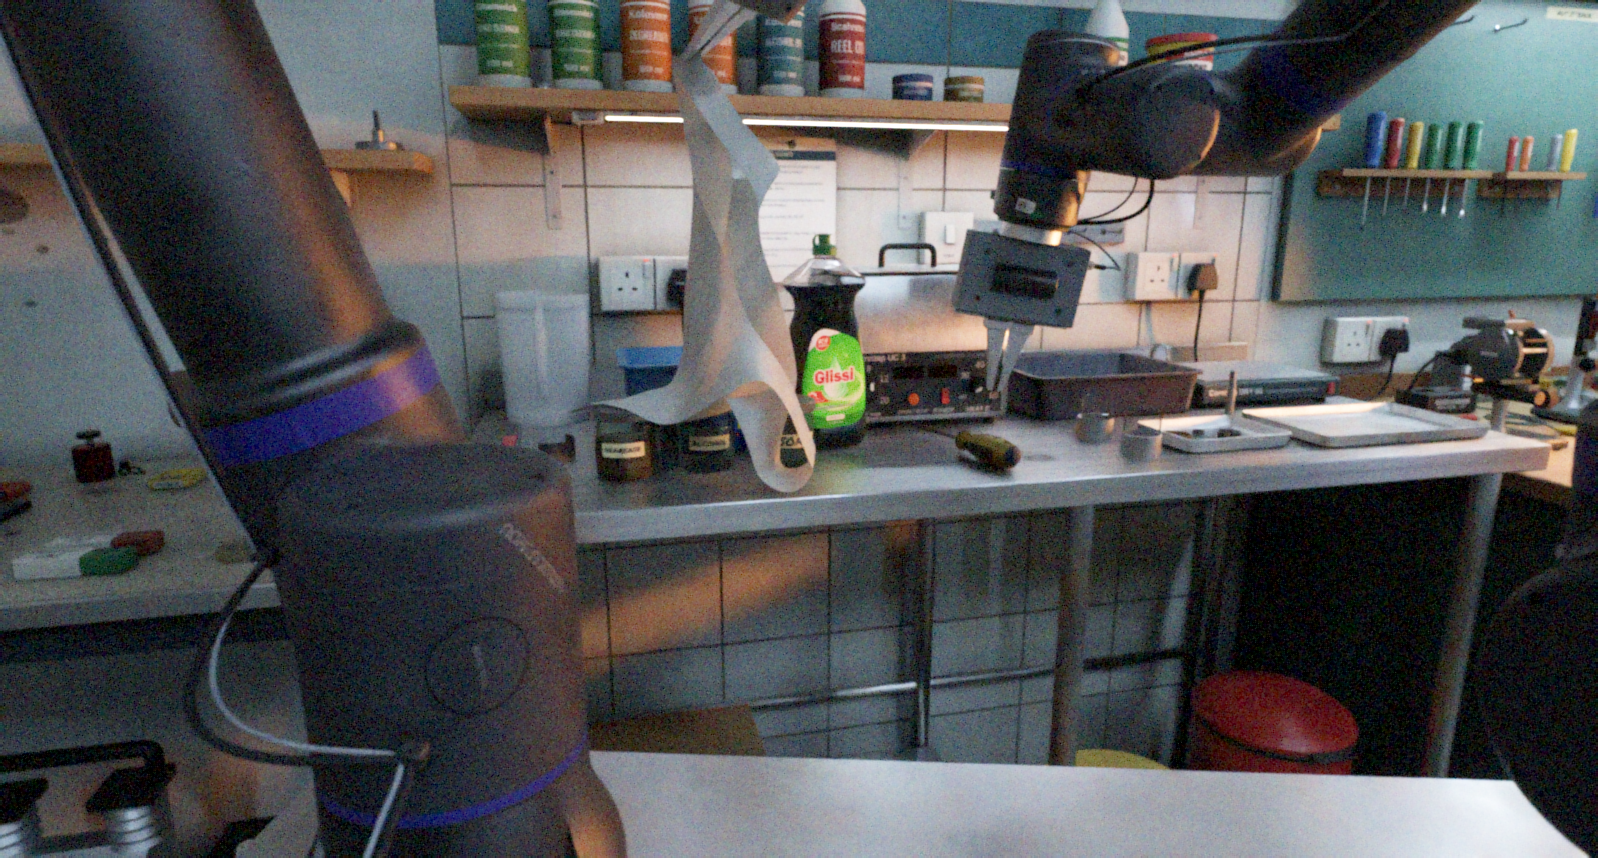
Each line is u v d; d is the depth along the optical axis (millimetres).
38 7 480
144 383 1325
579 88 1256
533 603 494
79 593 857
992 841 633
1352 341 1765
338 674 467
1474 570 1251
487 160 1365
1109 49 920
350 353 582
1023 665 1743
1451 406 1659
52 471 1279
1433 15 707
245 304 547
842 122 1311
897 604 1697
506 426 1290
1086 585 1106
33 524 1053
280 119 553
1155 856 618
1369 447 1171
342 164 1200
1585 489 451
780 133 1457
